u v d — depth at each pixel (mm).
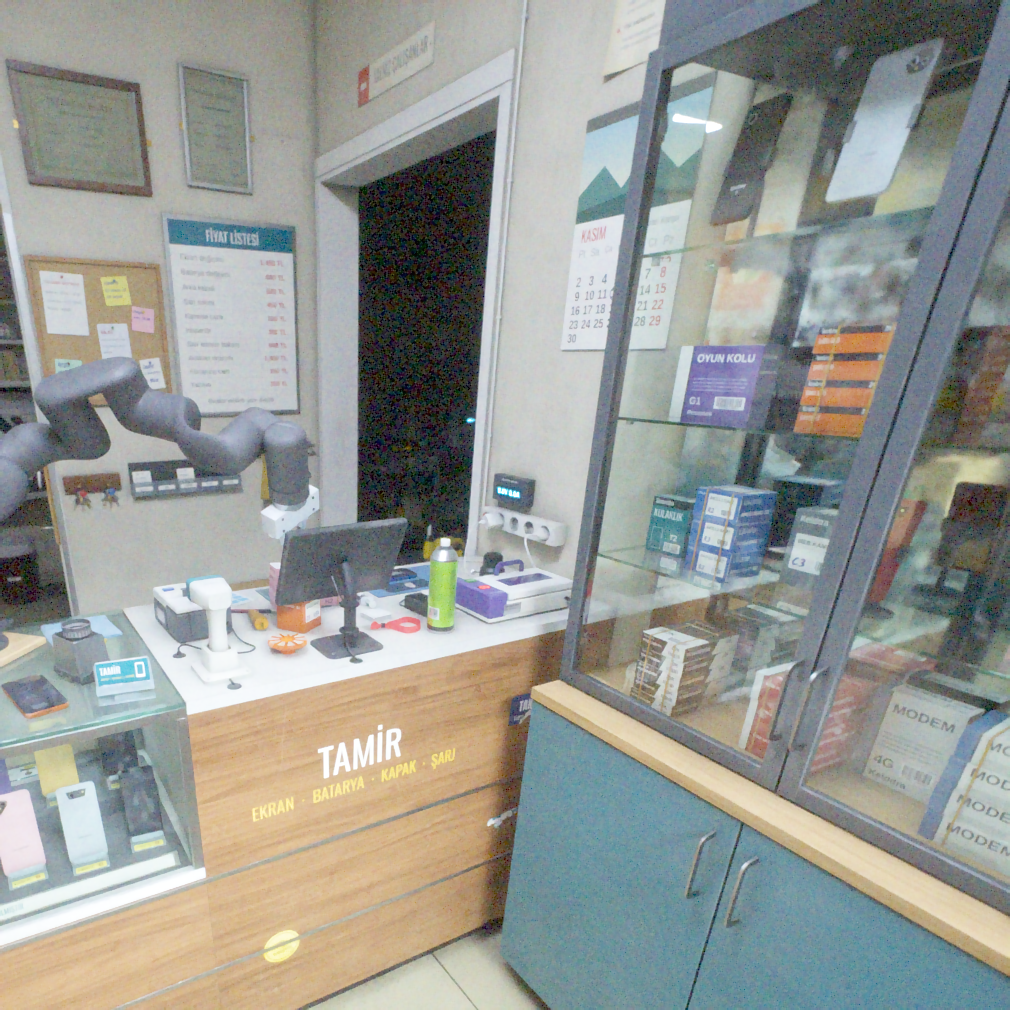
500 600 1509
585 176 1477
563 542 1747
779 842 1011
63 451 1297
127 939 1301
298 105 2355
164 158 2225
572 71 1463
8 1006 1228
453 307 5605
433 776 1543
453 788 1591
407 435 5270
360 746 1404
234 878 1373
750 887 1074
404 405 5225
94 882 1261
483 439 1936
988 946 807
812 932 998
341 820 1456
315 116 2392
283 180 2417
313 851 1450
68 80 2037
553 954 1560
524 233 1664
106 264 2242
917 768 1062
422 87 1883
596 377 1561
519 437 1819
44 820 1401
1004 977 805
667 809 1190
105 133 2125
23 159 2058
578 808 1392
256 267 2469
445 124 1844
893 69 884
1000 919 844
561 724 1389
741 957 1114
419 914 1707
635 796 1250
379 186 4967
